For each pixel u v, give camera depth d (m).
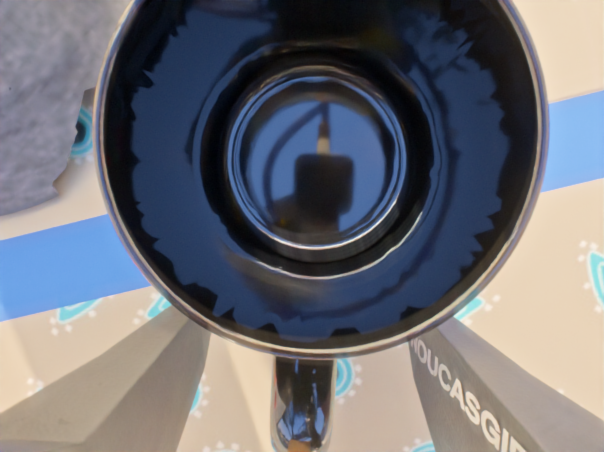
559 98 0.167
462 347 0.086
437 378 0.094
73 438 0.059
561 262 0.173
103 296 0.179
